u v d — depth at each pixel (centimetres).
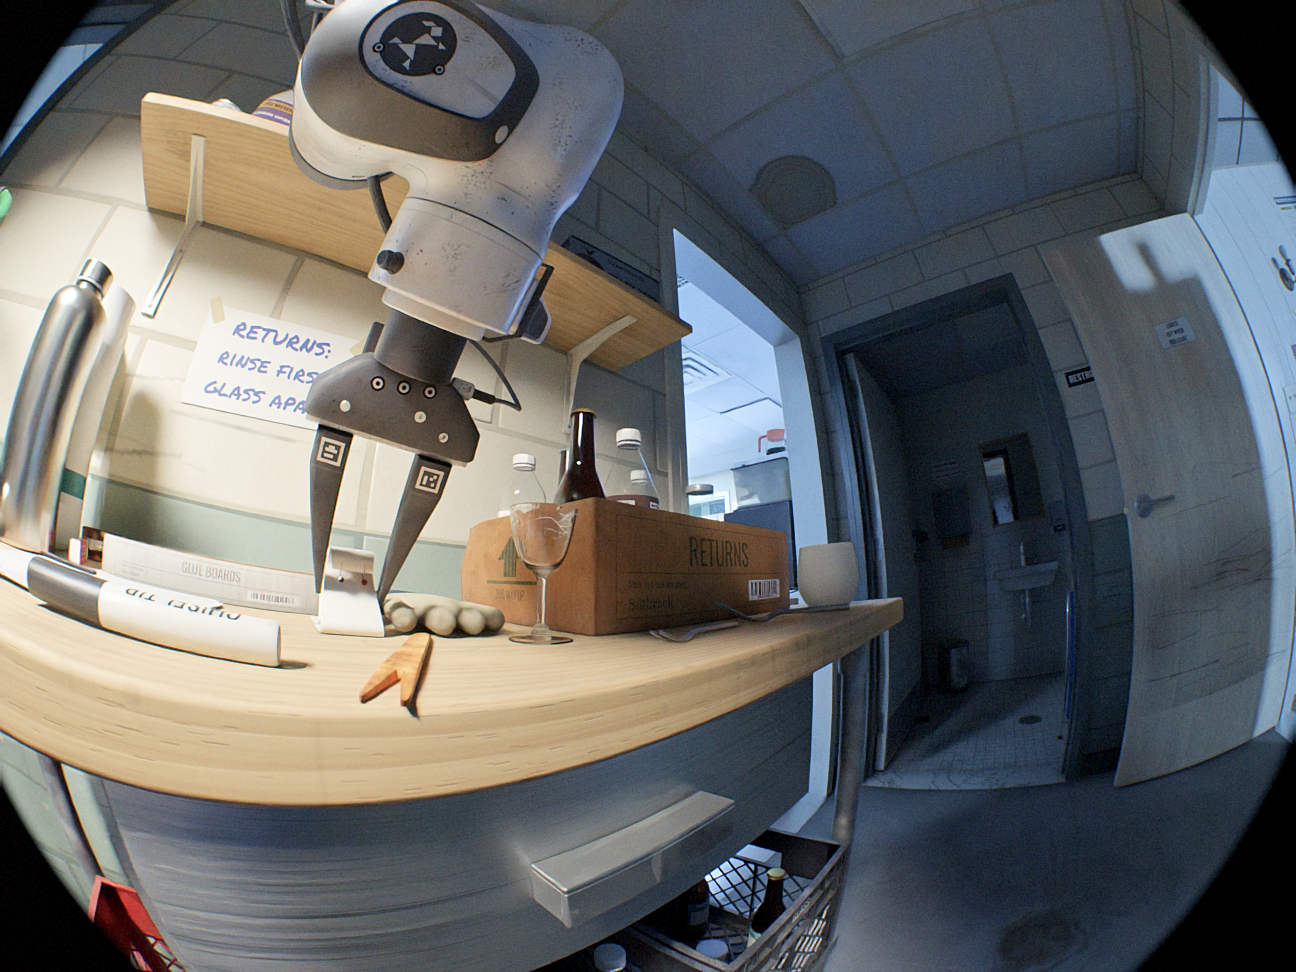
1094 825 42.3
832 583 52.2
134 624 7.4
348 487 51.4
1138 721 54.0
